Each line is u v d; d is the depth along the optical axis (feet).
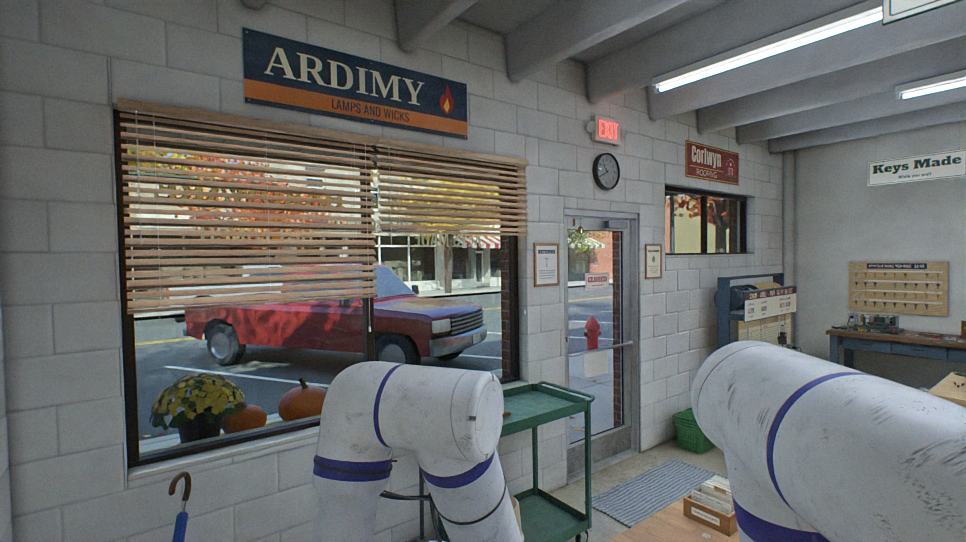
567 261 12.130
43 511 6.004
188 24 6.864
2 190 5.734
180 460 6.997
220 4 7.102
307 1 7.867
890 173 14.670
